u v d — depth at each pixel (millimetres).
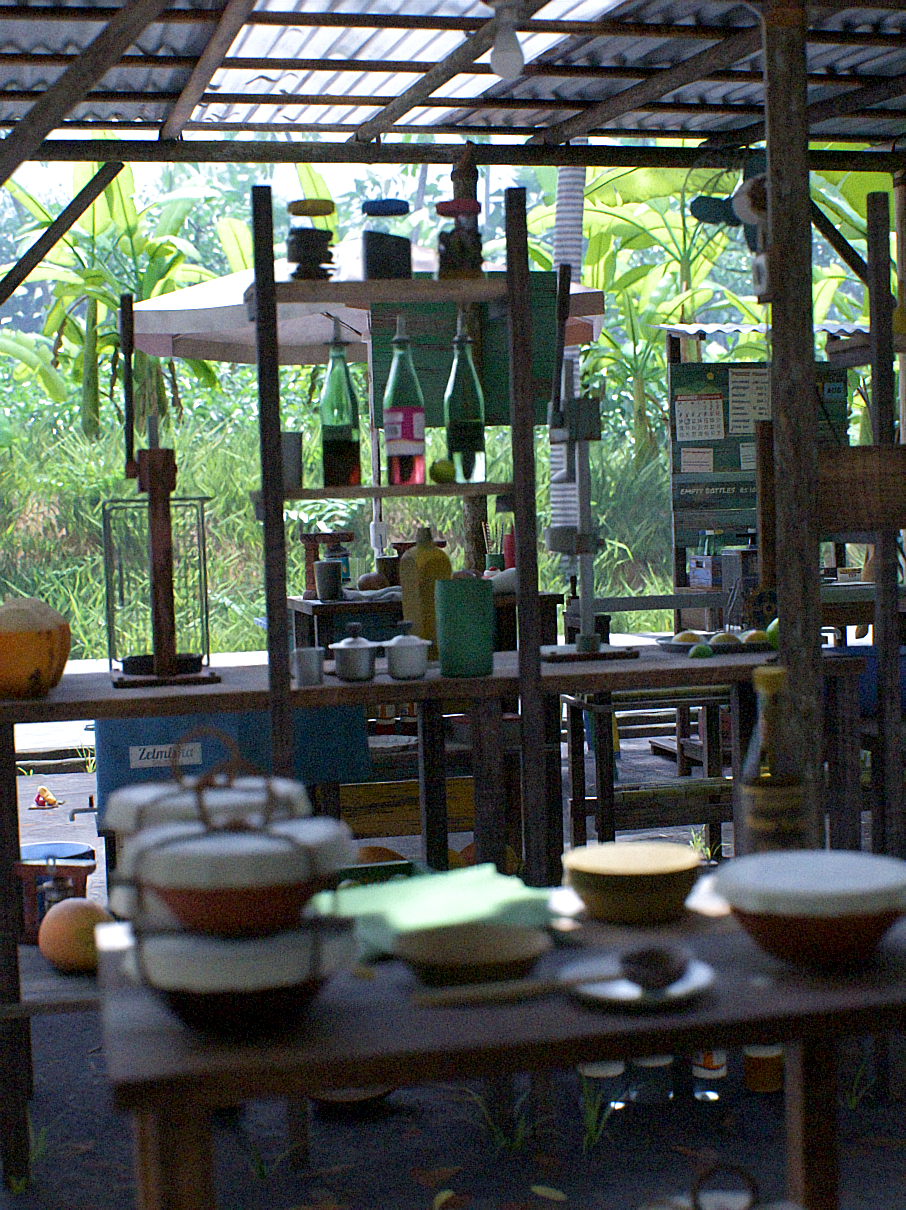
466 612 3188
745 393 7415
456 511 17332
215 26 4069
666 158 5703
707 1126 3241
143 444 17314
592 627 3474
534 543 3132
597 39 4355
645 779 7397
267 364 3012
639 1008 1442
